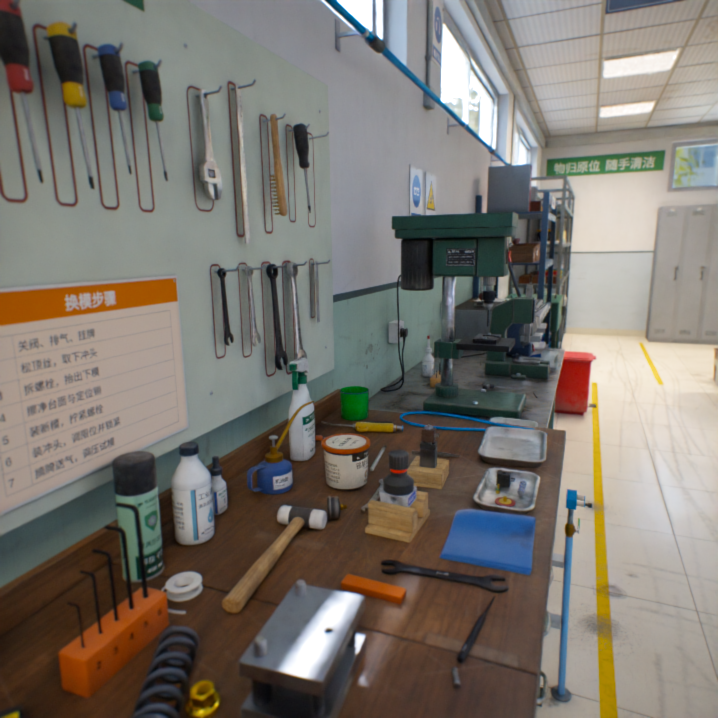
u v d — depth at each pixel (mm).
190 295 1089
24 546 839
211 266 1144
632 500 3049
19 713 651
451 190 3195
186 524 1003
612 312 8243
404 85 2309
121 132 911
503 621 805
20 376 771
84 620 823
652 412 4593
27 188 768
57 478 836
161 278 1009
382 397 2159
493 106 4956
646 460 3599
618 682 1811
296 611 706
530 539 1007
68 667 688
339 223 1800
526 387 2282
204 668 725
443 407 1944
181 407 1081
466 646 742
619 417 4471
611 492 3146
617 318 8234
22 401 776
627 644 1977
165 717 599
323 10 1609
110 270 905
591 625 2070
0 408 748
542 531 1051
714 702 1741
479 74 4226
